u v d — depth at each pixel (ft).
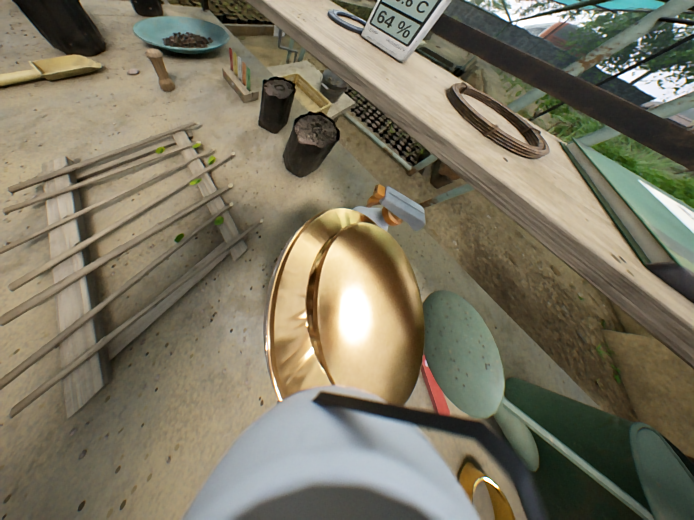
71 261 0.710
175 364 0.683
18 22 1.544
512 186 0.348
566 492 0.648
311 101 4.227
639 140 0.579
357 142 5.235
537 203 0.333
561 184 0.422
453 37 0.816
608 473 0.610
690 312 0.267
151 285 0.795
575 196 0.403
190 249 0.916
